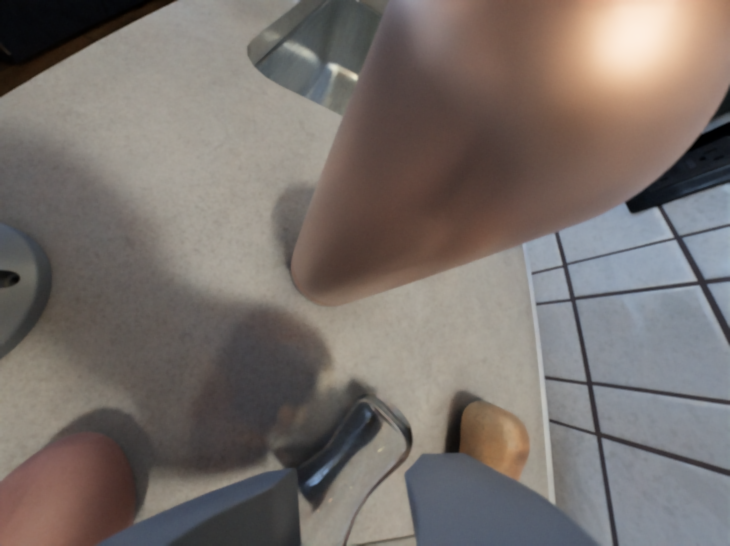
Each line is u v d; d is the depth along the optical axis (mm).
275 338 154
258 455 125
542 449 225
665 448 153
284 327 159
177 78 187
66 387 98
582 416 212
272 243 176
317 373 158
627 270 217
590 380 218
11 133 120
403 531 141
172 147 165
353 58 679
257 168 192
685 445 145
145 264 133
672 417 156
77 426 95
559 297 278
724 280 153
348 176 53
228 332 142
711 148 174
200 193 164
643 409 173
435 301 228
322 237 82
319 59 615
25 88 130
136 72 171
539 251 326
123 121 154
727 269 153
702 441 138
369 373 174
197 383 125
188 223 153
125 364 113
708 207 172
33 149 123
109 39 170
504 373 237
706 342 152
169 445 109
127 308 122
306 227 100
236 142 192
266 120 215
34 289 99
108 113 151
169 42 196
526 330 282
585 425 207
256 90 223
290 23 335
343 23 588
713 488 126
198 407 121
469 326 237
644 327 191
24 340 97
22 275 97
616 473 173
